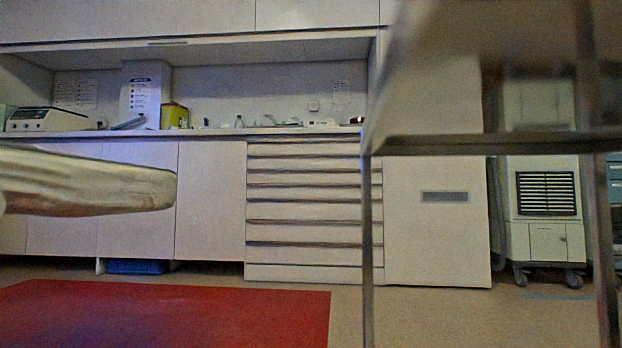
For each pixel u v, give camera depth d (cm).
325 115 248.9
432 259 176.5
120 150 201.3
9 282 182.6
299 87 253.2
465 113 35.5
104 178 67.3
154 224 194.4
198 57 246.2
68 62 257.2
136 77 250.8
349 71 250.2
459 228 176.6
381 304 151.0
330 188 185.2
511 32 16.4
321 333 121.7
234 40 203.3
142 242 194.1
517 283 179.3
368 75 244.3
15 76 244.0
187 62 256.5
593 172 59.7
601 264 58.0
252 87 257.3
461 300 156.4
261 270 185.8
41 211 55.6
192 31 203.7
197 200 192.9
